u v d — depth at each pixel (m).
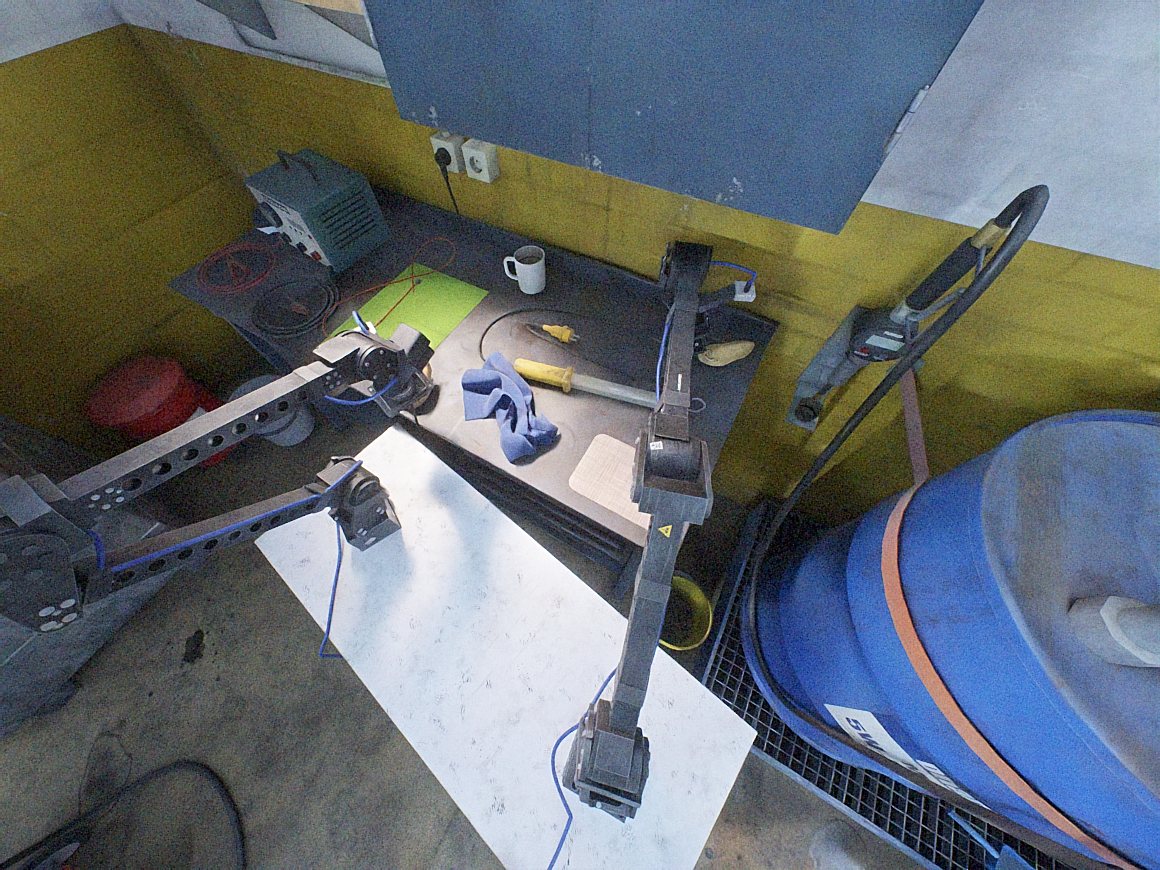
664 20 0.417
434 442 1.697
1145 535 0.524
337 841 1.199
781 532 1.540
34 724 1.382
